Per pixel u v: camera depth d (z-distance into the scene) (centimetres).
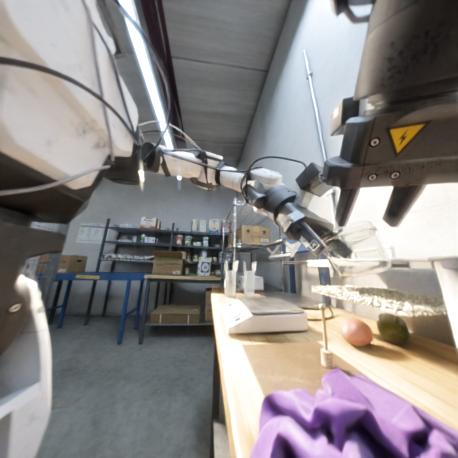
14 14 11.6
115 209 310.5
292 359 28.2
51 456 70.0
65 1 15.1
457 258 19.2
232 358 28.5
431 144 11.6
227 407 19.7
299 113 108.1
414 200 14.9
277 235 134.4
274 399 17.4
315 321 49.0
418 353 30.2
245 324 38.6
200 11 132.7
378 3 9.7
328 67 80.4
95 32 18.9
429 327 37.8
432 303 28.1
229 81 191.0
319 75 87.6
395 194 16.6
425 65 8.8
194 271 303.2
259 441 13.4
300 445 10.8
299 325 40.3
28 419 15.1
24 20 12.2
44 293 86.6
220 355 30.7
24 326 18.2
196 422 90.9
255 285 111.2
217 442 62.0
